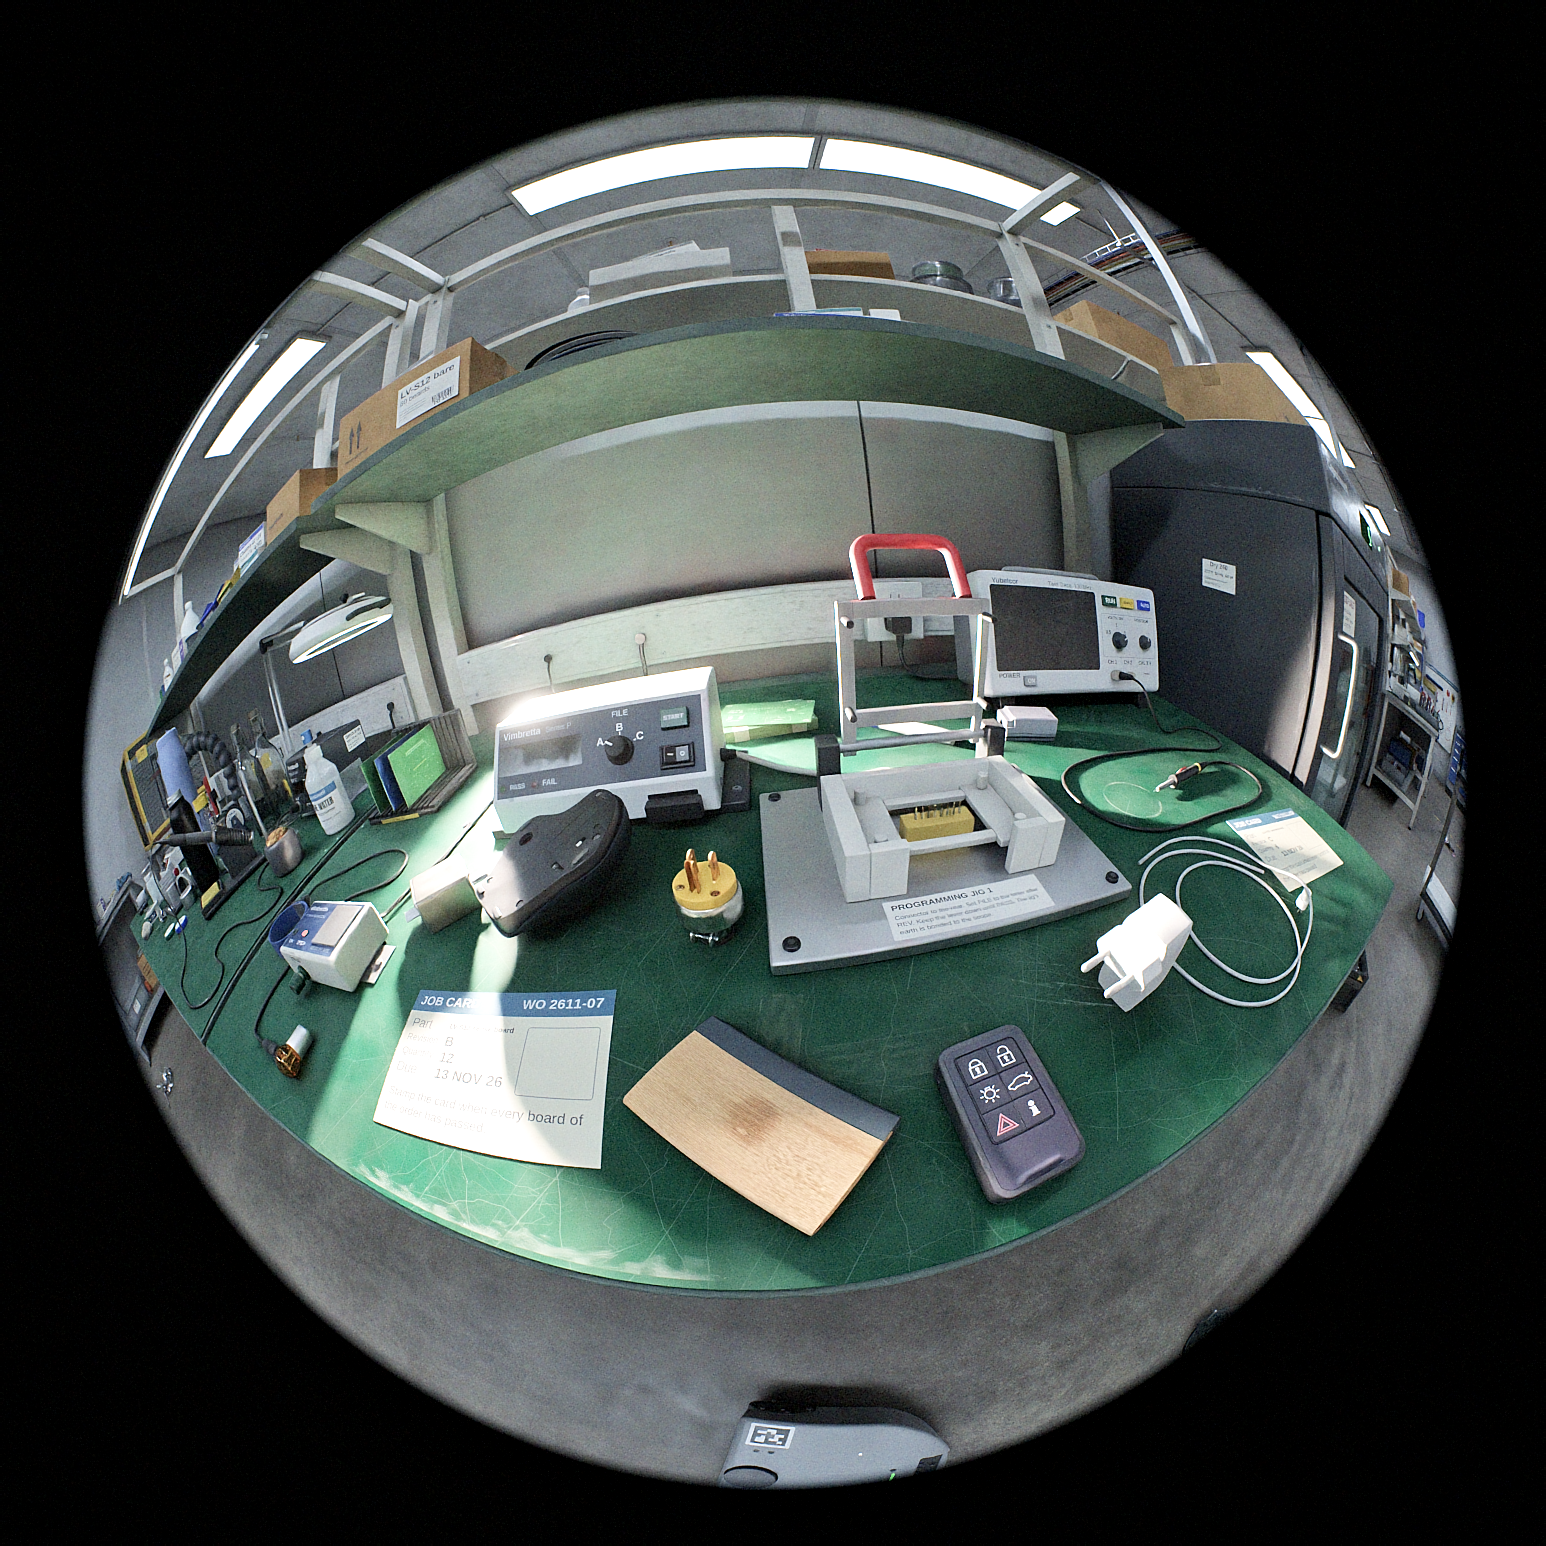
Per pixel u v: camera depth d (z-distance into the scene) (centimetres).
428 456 33.5
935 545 27.4
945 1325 31.3
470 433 33.2
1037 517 63.8
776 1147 13.6
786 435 57.6
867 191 54.7
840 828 26.6
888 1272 9.1
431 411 28.4
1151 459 43.0
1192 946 18.1
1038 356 26.7
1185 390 28.7
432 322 29.2
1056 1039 16.6
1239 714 42.3
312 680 65.8
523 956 25.1
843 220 83.3
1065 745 42.6
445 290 24.9
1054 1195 10.0
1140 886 23.4
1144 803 31.5
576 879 25.0
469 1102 15.5
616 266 41.4
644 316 54.5
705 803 36.3
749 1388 22.6
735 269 134.7
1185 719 46.3
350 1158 9.8
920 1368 23.1
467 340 24.2
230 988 16.6
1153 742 41.2
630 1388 19.3
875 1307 38.4
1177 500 41.8
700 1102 15.6
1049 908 22.8
